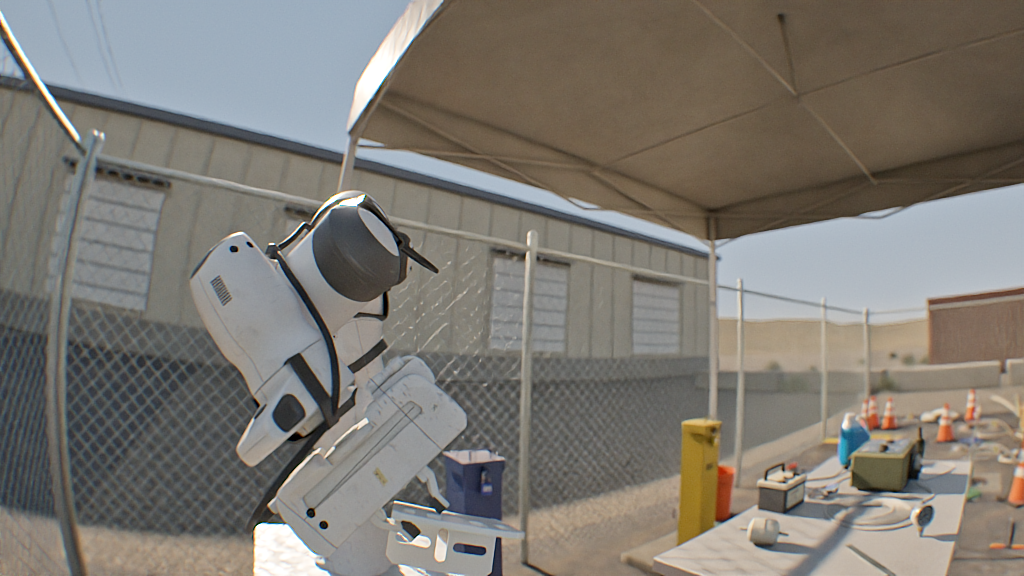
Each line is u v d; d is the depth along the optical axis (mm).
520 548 2216
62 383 883
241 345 297
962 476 1191
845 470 1558
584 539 2605
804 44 1711
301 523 293
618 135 2215
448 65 1662
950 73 1578
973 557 1597
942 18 1177
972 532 1887
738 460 3757
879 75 1727
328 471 322
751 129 2309
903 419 6117
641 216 2739
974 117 1727
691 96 1983
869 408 6037
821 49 1719
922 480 1257
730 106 2160
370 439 352
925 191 2150
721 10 1547
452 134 1945
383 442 358
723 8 1520
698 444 2331
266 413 270
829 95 1890
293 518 289
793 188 2766
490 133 2085
